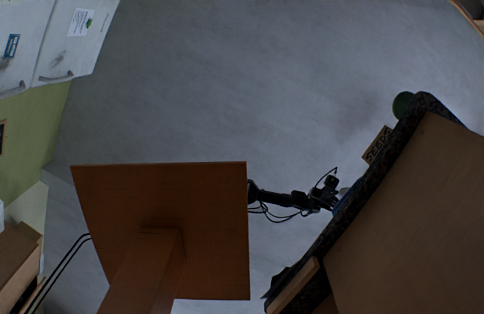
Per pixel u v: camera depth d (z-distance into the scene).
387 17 1.963
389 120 2.285
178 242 0.635
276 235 2.730
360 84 2.180
